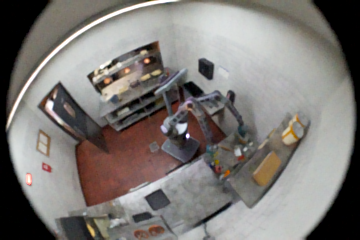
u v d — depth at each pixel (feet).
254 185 1.977
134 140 9.274
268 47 2.674
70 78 5.174
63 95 4.906
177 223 3.442
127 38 6.019
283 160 2.130
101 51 5.578
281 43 2.120
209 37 4.917
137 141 9.205
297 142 2.290
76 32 1.420
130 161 8.229
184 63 8.783
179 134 5.201
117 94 8.148
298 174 1.174
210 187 2.938
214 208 2.530
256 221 1.044
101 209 3.658
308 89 1.942
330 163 0.435
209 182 3.032
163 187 3.050
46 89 3.964
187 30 5.963
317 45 0.932
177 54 8.931
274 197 1.311
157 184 4.655
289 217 0.522
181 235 2.118
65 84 5.111
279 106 3.442
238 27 3.198
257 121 5.001
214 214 2.721
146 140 9.209
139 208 3.941
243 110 5.655
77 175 6.853
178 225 3.224
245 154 5.045
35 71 1.011
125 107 8.355
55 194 2.919
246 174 2.172
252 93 4.556
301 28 1.118
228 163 4.862
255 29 2.649
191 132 9.311
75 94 6.186
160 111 10.768
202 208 2.578
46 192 2.169
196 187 2.985
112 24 4.671
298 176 1.126
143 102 9.010
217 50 5.046
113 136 9.620
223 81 6.001
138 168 7.892
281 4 0.678
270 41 2.453
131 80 8.956
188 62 8.173
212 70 6.133
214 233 1.487
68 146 7.609
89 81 6.422
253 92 4.473
